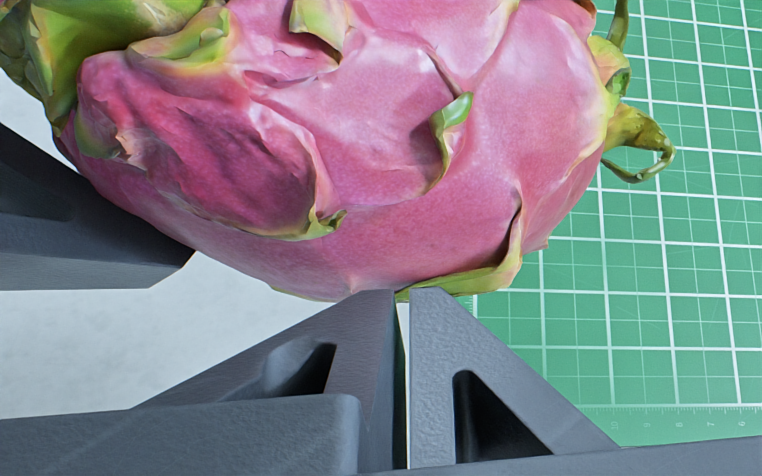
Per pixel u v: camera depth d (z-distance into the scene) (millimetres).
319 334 112
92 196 142
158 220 136
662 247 401
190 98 114
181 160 120
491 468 82
